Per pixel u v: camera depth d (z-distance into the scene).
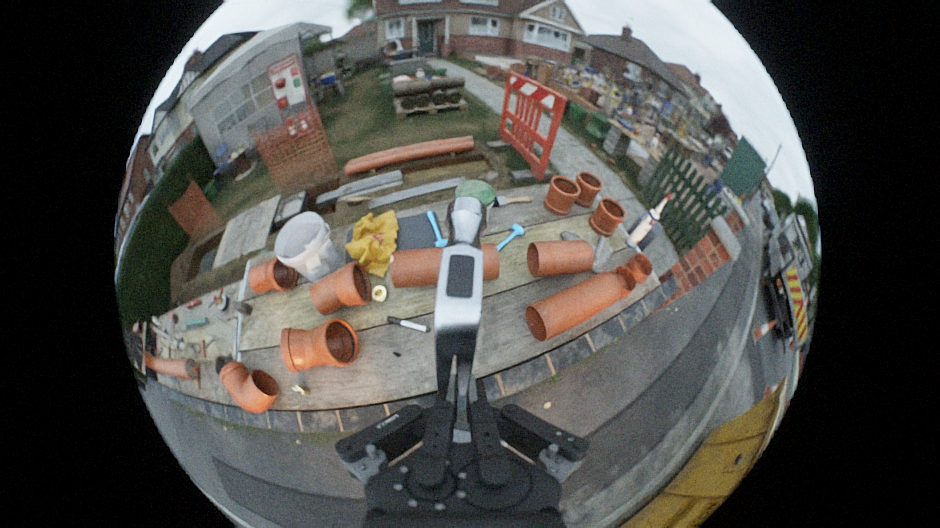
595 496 0.677
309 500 0.539
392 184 2.156
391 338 0.596
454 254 0.127
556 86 3.827
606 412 1.054
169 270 1.077
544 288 0.702
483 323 0.635
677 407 0.952
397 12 5.467
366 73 6.472
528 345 0.601
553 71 3.742
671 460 0.665
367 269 0.705
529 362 0.802
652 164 2.152
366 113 3.337
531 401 1.138
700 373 1.067
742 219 0.861
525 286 0.704
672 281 1.020
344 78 5.667
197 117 1.083
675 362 1.181
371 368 0.542
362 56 7.191
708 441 0.517
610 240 0.831
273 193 2.108
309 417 0.599
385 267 0.717
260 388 0.421
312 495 0.581
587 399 1.121
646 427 0.928
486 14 6.699
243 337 0.515
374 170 2.204
